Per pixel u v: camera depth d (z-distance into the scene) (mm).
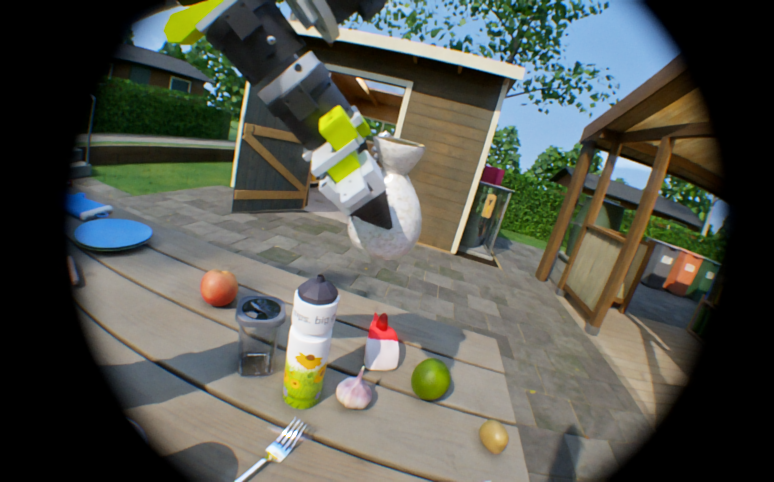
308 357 399
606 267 2715
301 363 401
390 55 3672
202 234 2593
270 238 2949
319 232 3523
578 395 1716
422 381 488
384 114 6716
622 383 1926
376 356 552
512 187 7213
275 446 354
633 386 1903
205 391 414
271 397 431
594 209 3232
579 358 2165
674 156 2966
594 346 2413
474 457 413
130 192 3067
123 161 4154
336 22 207
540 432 1367
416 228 314
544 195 7118
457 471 384
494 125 3624
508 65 3174
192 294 614
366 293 2383
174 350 454
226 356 482
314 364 407
